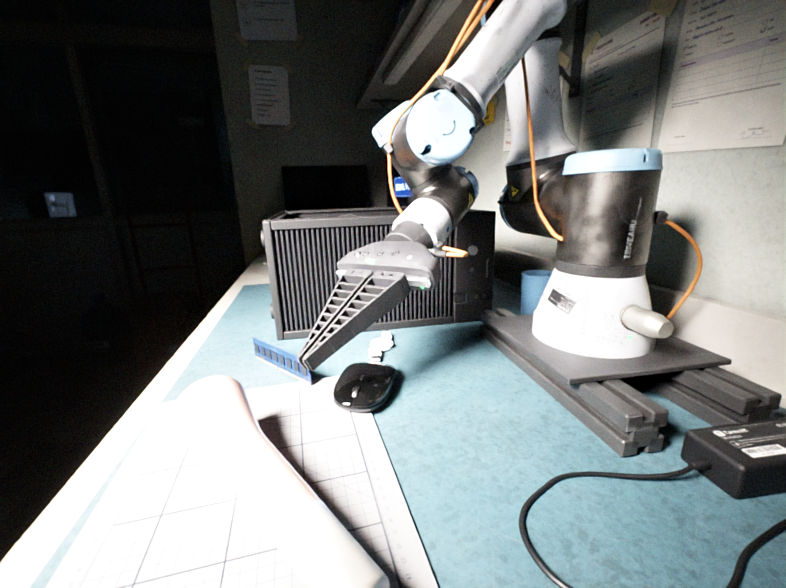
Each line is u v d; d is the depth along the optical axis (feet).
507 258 2.957
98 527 0.831
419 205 1.457
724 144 1.430
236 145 4.831
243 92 4.694
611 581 0.690
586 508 0.849
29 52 10.509
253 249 5.211
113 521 0.845
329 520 0.697
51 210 8.335
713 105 1.456
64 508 0.906
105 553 0.769
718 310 1.439
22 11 10.377
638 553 0.741
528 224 1.602
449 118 1.090
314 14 4.637
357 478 0.949
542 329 1.394
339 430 1.146
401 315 2.005
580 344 1.274
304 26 4.648
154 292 8.936
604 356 1.250
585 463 0.988
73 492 0.956
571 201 1.270
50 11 11.503
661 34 1.637
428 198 1.489
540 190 1.469
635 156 1.131
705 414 1.132
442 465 0.998
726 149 1.430
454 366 1.561
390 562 0.730
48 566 0.755
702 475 0.934
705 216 1.527
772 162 1.293
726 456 0.868
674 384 1.254
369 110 5.059
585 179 1.211
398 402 1.306
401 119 1.426
